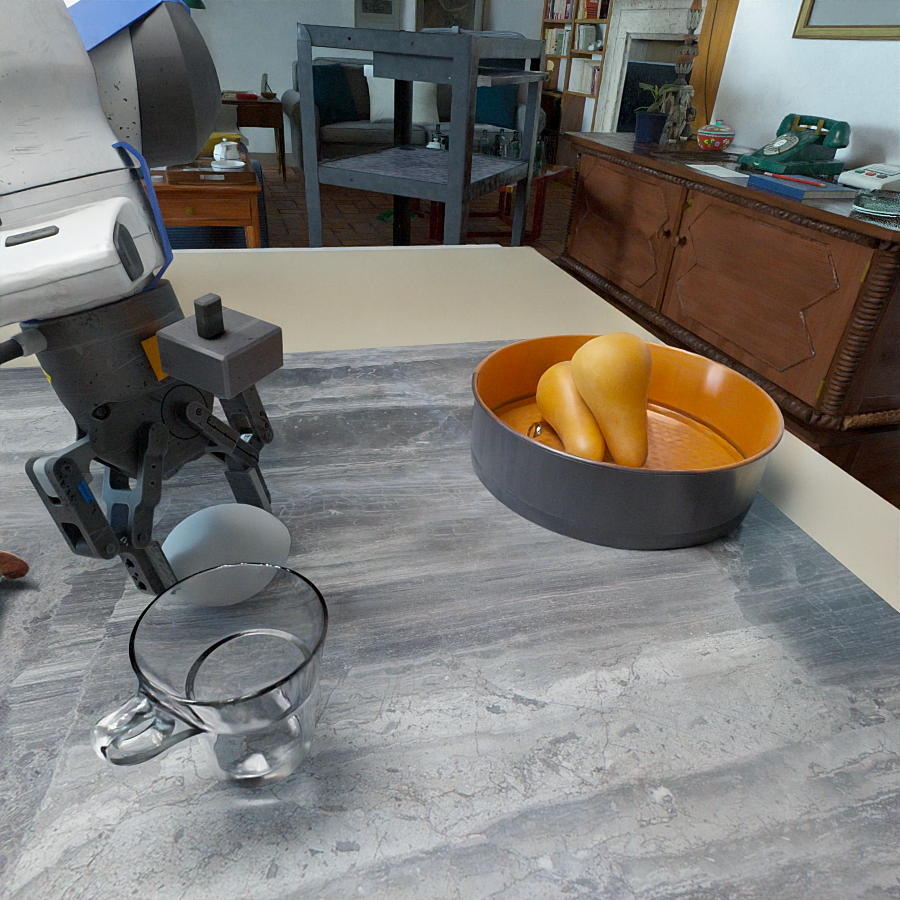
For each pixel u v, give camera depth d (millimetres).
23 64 286
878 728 381
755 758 360
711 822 329
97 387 340
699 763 355
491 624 430
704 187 1845
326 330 839
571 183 5858
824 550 515
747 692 396
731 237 1822
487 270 1096
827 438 1584
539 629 429
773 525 538
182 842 308
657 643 424
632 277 2283
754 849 319
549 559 488
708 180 1815
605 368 544
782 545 517
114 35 367
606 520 491
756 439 585
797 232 1619
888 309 1473
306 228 4207
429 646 412
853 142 2035
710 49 2577
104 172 327
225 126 4589
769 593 470
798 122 1940
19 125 292
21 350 323
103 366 336
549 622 434
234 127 4620
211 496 531
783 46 2240
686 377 656
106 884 292
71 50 304
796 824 331
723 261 1861
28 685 375
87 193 309
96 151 313
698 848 318
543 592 458
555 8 5825
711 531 507
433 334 848
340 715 367
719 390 631
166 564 385
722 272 1869
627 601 455
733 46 2446
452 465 588
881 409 1635
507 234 4292
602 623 436
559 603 450
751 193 1676
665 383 673
